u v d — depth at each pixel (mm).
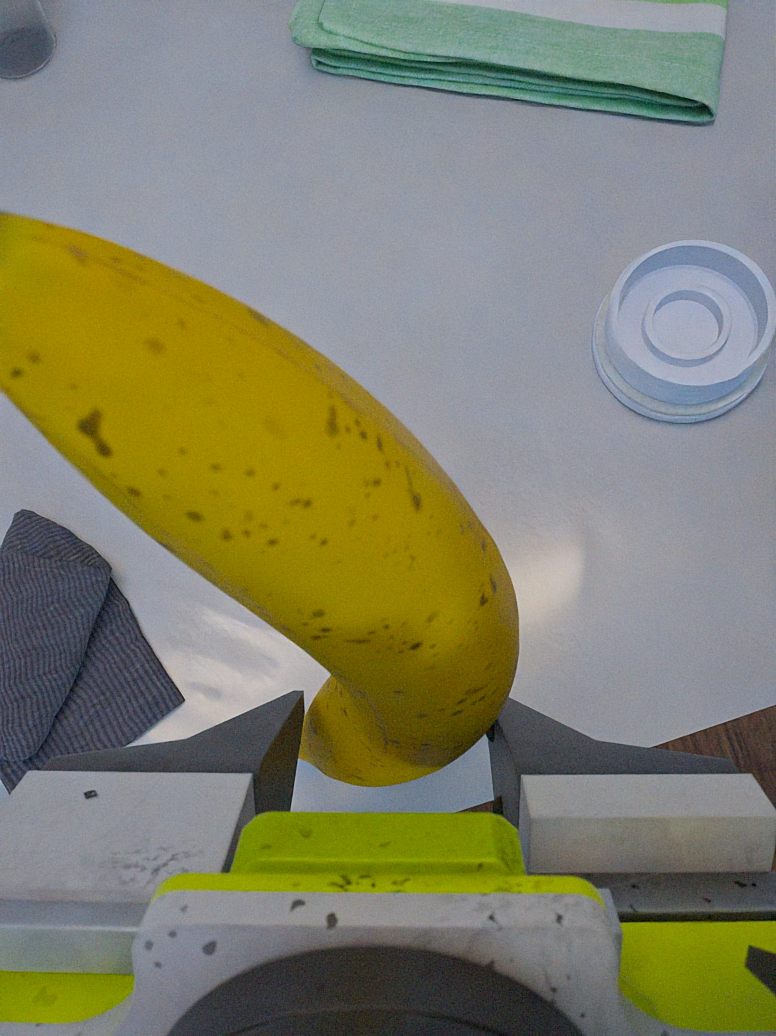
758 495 294
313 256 326
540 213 325
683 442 300
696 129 331
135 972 91
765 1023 99
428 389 310
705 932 114
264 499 85
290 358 85
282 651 290
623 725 278
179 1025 91
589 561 291
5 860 113
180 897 93
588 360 310
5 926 104
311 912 90
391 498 96
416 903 92
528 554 293
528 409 306
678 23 331
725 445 299
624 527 294
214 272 327
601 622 286
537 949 89
